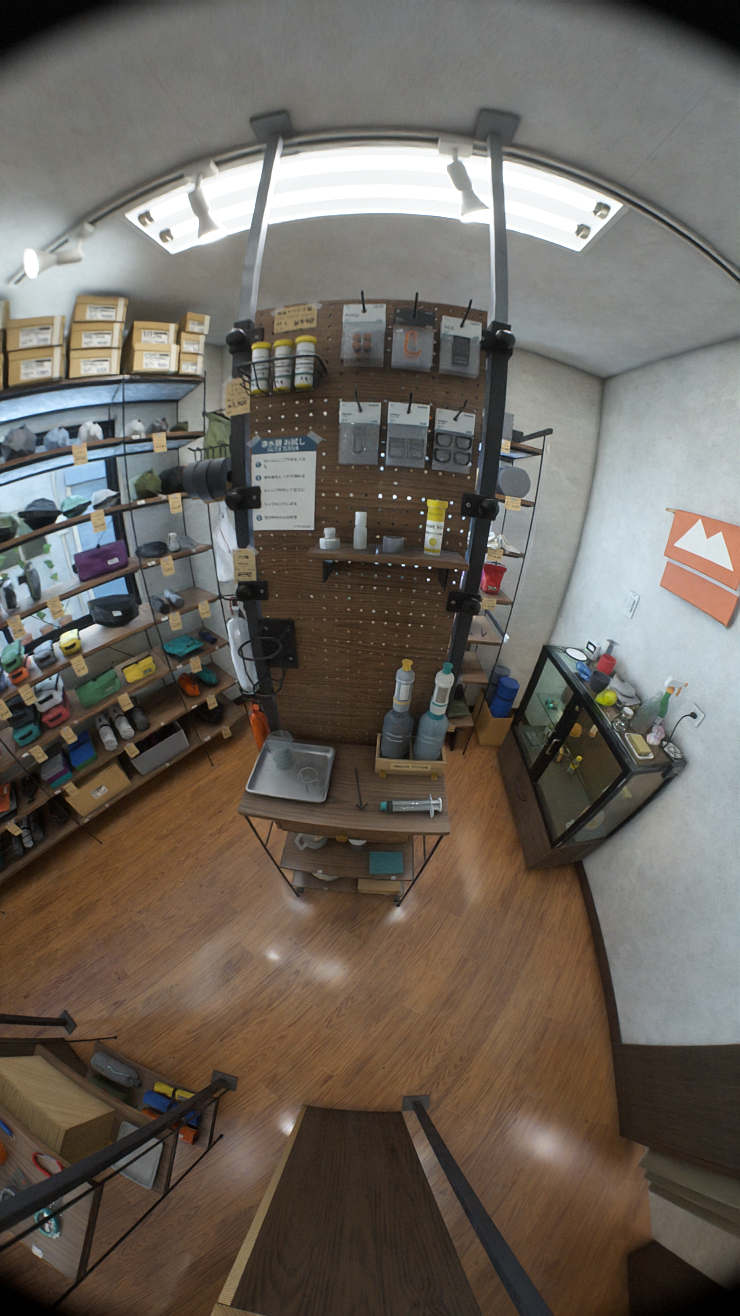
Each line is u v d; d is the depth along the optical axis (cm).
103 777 109.4
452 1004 68.9
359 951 90.9
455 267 38.9
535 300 46.1
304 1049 50.8
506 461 124.4
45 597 71.9
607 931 76.7
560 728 114.0
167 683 162.7
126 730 117.3
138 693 146.9
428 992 74.5
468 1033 56.4
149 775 132.7
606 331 47.0
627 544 105.2
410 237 27.2
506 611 177.5
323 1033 57.9
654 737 73.9
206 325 57.8
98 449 62.8
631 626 107.1
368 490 45.8
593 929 85.0
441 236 25.3
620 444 92.9
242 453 41.9
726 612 53.4
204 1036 46.6
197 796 149.4
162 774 157.6
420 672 66.5
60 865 87.5
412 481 44.4
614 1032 36.8
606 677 100.3
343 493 46.3
